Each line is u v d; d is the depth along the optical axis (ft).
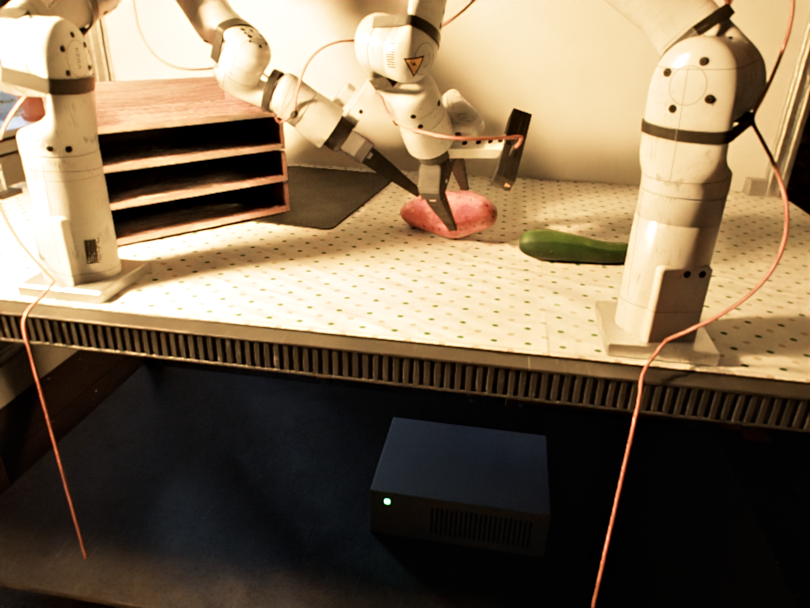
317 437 5.308
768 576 4.078
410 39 2.380
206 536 4.276
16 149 6.784
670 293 2.290
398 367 2.412
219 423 5.456
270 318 2.617
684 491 4.802
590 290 2.971
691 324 2.356
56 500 4.555
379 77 2.653
